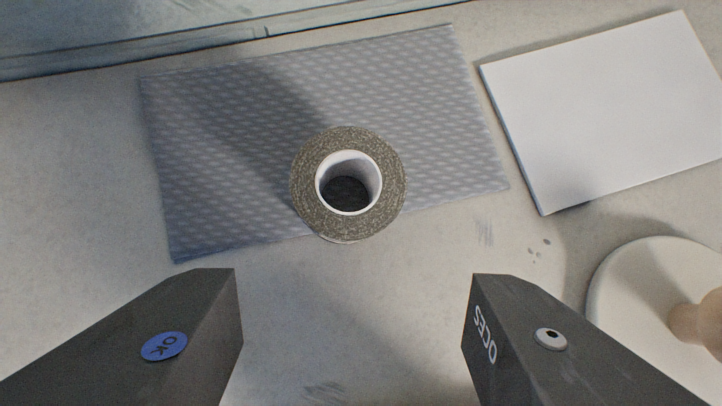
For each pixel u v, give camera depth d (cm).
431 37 24.5
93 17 20.0
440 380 20.5
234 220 21.3
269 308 20.7
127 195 21.5
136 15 20.5
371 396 20.1
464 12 25.3
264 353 20.3
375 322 20.9
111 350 6.9
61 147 21.9
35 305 20.1
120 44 22.1
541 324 8.0
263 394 19.9
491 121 23.8
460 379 20.6
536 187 22.6
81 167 21.7
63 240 20.8
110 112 22.5
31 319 19.9
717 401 20.0
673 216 23.2
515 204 22.8
